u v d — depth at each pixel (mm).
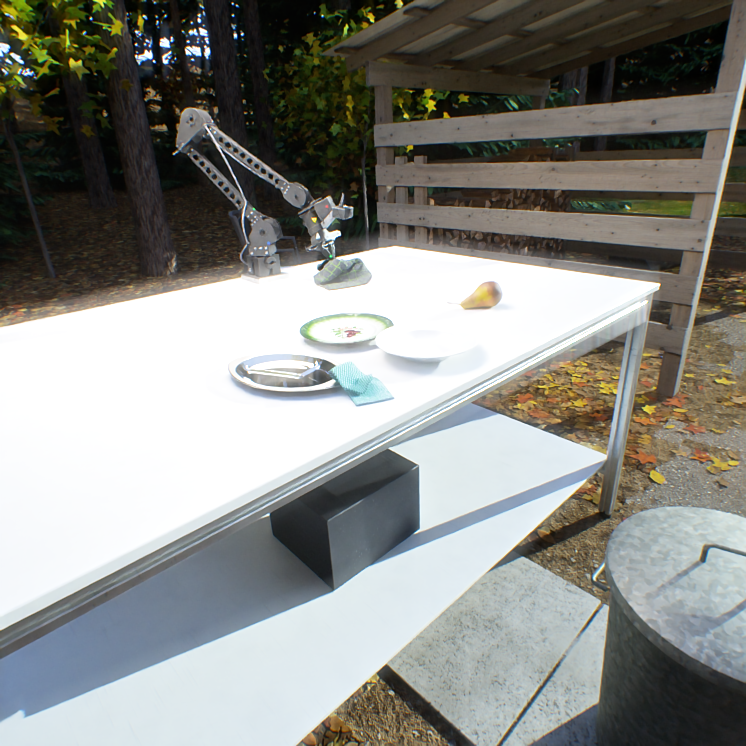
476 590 1570
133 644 1191
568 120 2633
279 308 1461
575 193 4904
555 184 2783
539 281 1619
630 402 1671
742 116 3838
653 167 2420
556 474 1733
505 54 3864
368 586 1322
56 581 540
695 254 2421
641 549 983
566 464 1784
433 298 1490
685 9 3464
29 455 777
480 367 1014
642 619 852
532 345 1112
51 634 1226
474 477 1737
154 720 1027
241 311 1449
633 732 972
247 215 1721
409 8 2899
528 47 3727
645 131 2399
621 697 987
